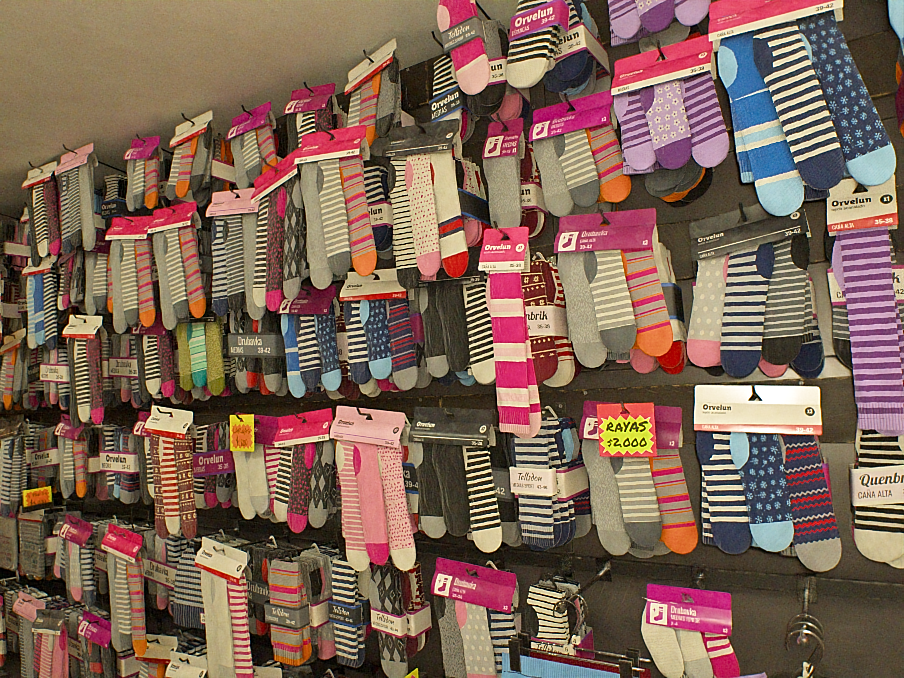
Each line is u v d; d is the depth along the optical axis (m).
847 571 1.080
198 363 1.799
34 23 1.364
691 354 1.097
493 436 1.276
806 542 0.941
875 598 1.029
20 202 2.545
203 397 1.902
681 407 1.234
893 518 0.968
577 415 1.347
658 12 1.092
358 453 1.400
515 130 1.332
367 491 1.381
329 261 1.373
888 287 0.905
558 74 1.257
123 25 1.398
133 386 2.050
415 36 1.512
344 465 1.423
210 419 1.993
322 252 1.395
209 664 1.572
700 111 1.052
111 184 2.120
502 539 1.314
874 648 1.051
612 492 1.177
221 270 1.696
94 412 1.915
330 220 1.377
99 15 1.355
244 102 1.804
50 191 2.105
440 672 1.511
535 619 1.227
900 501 0.964
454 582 1.314
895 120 1.076
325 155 1.392
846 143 0.867
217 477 1.805
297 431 1.522
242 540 1.821
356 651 1.461
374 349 1.456
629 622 1.278
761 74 0.929
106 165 2.116
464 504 1.262
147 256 1.868
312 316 1.574
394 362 1.433
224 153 1.879
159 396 1.928
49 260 2.272
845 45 0.874
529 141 1.298
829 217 0.955
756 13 0.936
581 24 1.225
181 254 1.769
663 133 1.083
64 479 2.093
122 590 1.776
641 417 1.125
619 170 1.186
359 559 1.391
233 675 1.510
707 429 1.012
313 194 1.416
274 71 1.642
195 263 1.740
